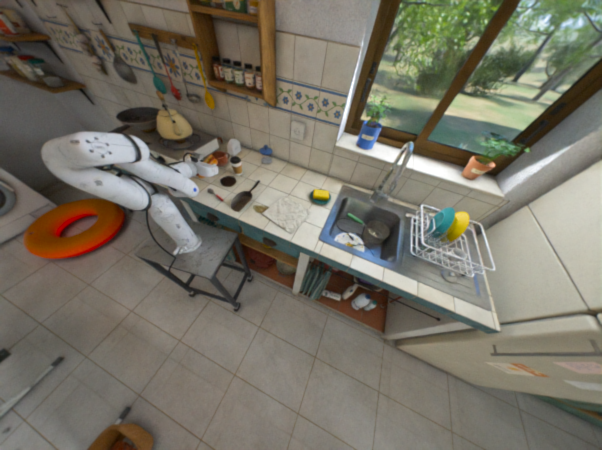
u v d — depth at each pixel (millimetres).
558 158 715
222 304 1489
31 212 1697
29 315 1318
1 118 1669
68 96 1807
